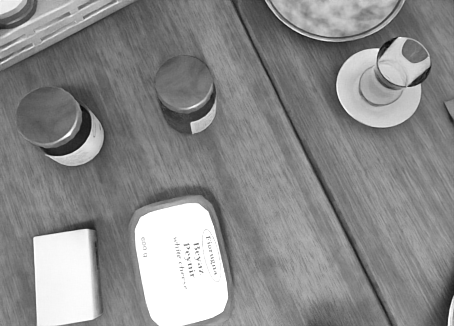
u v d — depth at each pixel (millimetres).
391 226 550
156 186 559
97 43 603
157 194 557
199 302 458
